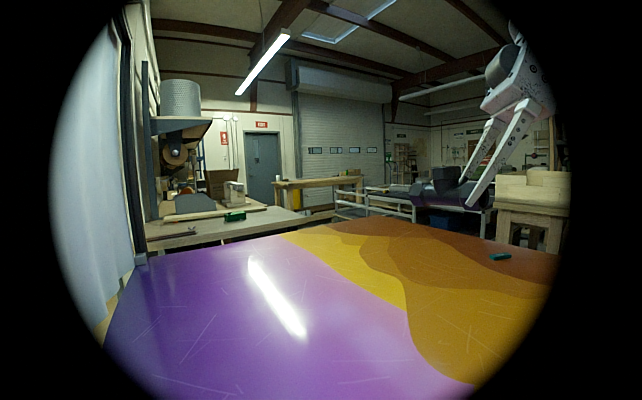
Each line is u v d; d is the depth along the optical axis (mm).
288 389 322
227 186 2055
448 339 397
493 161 188
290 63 5271
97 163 561
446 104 8022
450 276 635
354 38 4798
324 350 403
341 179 4573
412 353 376
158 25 3546
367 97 6494
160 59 4181
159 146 2220
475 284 576
